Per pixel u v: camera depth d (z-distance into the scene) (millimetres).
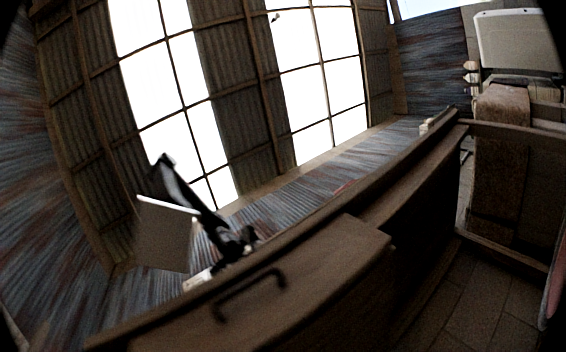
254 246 541
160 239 284
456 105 2101
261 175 2347
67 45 1059
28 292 491
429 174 439
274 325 235
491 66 1042
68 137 1275
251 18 1848
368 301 293
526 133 369
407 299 645
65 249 972
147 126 1635
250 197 2131
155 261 284
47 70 1007
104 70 1312
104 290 1304
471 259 678
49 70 1020
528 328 292
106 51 1289
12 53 525
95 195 1535
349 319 278
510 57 844
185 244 303
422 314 617
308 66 2243
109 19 1211
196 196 659
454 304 573
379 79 2892
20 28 562
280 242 357
